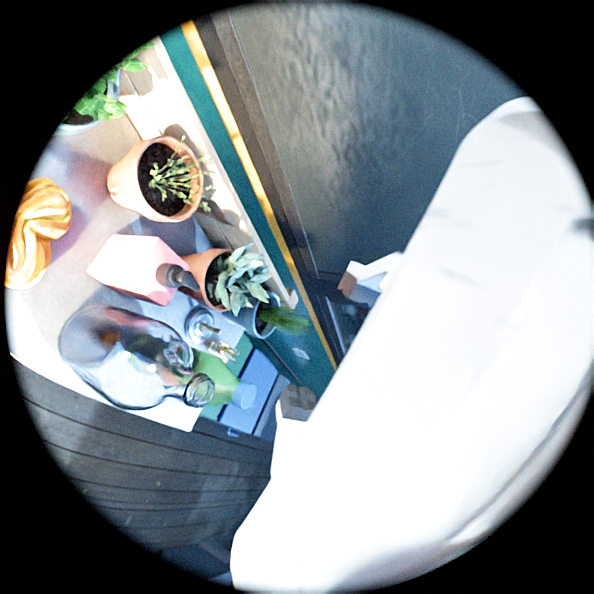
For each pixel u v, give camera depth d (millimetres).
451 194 61
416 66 276
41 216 278
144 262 341
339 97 341
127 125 384
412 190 418
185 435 1688
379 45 270
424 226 67
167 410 564
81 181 342
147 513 1427
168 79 310
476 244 51
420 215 451
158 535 1508
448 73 268
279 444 119
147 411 515
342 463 64
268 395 1482
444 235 59
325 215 533
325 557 59
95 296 395
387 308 70
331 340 1066
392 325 66
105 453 1169
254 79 356
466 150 60
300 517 71
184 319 575
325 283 740
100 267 363
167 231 500
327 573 55
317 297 823
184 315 573
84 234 363
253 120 412
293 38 293
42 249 280
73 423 1016
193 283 357
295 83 344
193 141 388
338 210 510
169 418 572
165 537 1569
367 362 69
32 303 308
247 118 416
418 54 263
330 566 56
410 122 334
